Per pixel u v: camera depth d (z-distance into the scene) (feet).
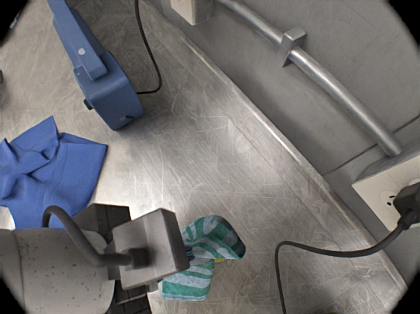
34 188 1.252
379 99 0.638
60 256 0.387
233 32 1.087
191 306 1.080
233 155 1.401
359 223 0.953
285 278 1.129
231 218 1.253
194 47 1.364
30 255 0.345
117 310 0.478
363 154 0.824
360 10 0.523
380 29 0.507
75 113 1.527
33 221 1.226
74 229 0.344
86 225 0.580
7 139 1.452
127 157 1.396
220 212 1.265
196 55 1.354
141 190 1.314
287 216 1.256
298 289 1.106
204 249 0.932
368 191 0.713
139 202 1.287
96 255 0.296
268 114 1.264
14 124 1.501
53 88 1.622
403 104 0.572
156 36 1.781
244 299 1.092
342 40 0.633
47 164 1.367
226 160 1.388
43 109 1.547
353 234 0.984
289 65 0.903
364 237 0.929
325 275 1.129
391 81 0.569
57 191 1.249
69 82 1.641
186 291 1.082
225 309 1.074
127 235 0.448
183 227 1.234
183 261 0.432
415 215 0.473
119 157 1.394
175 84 1.617
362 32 0.561
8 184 1.215
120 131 1.468
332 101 0.817
